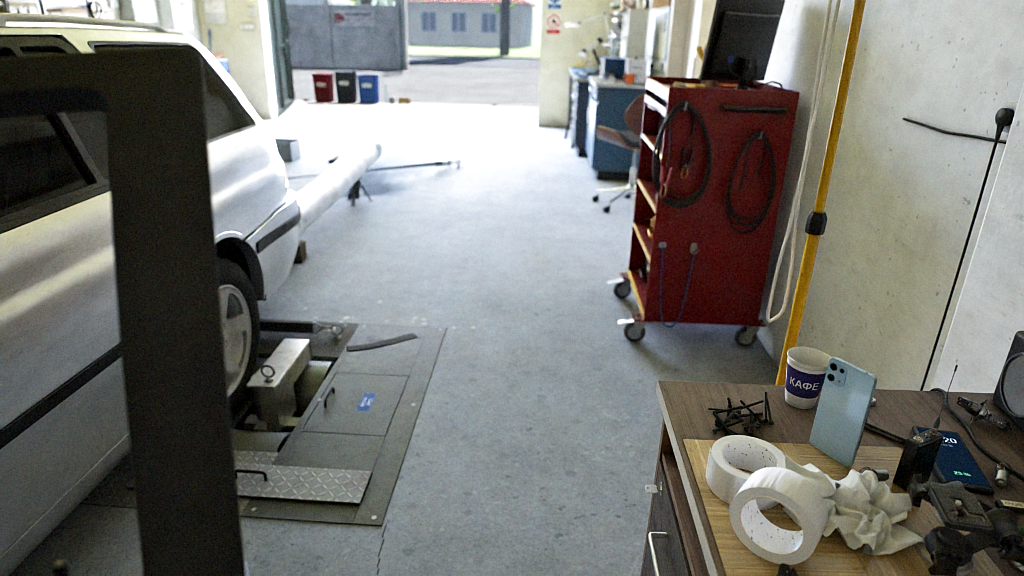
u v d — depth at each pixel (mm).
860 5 1123
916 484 810
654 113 3098
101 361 1607
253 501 1904
